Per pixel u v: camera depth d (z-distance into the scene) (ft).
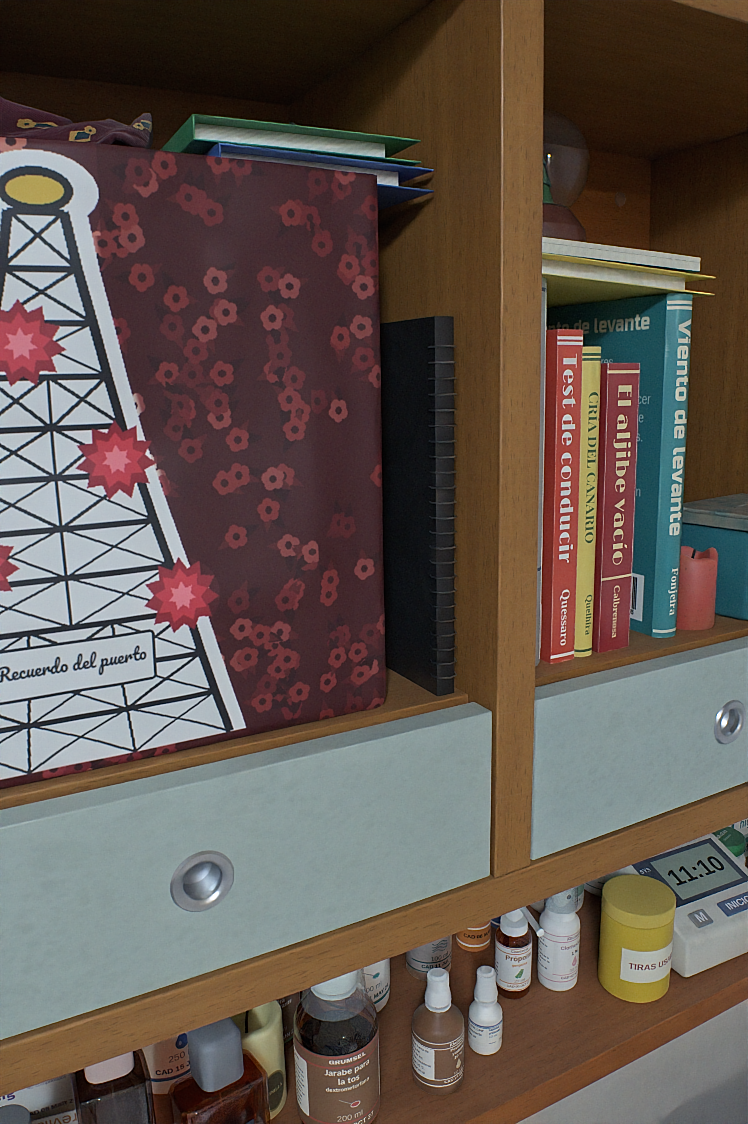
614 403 1.759
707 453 2.564
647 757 1.787
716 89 1.951
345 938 1.481
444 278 1.547
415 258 1.625
